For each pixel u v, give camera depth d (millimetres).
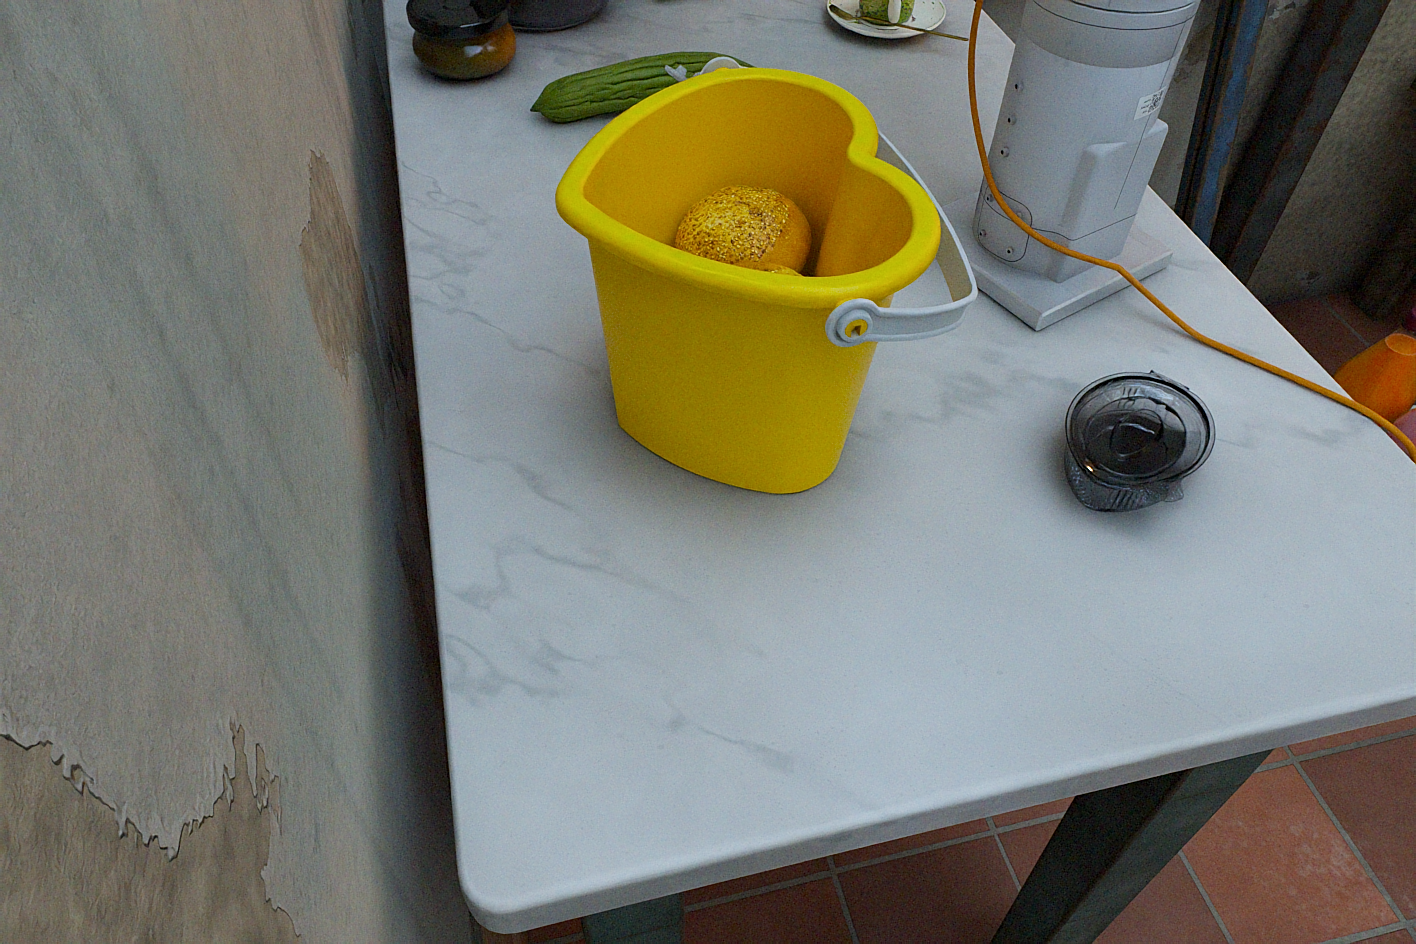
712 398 522
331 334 542
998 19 1342
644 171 551
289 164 510
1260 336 664
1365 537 555
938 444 598
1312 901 1176
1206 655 504
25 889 164
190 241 317
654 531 553
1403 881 1193
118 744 206
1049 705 485
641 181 552
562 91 810
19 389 191
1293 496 573
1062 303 661
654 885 439
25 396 193
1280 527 559
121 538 225
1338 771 1282
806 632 511
